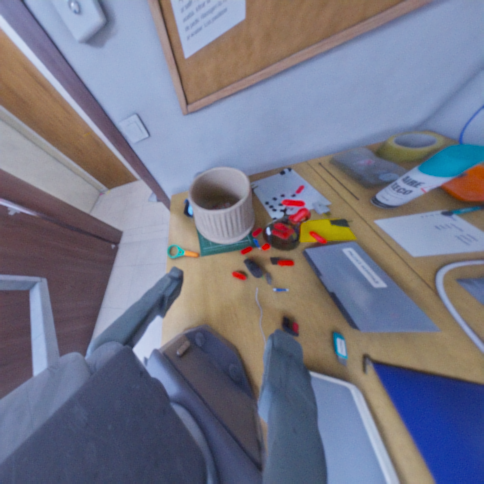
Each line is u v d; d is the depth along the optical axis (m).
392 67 0.345
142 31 0.300
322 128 0.476
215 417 0.181
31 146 1.839
